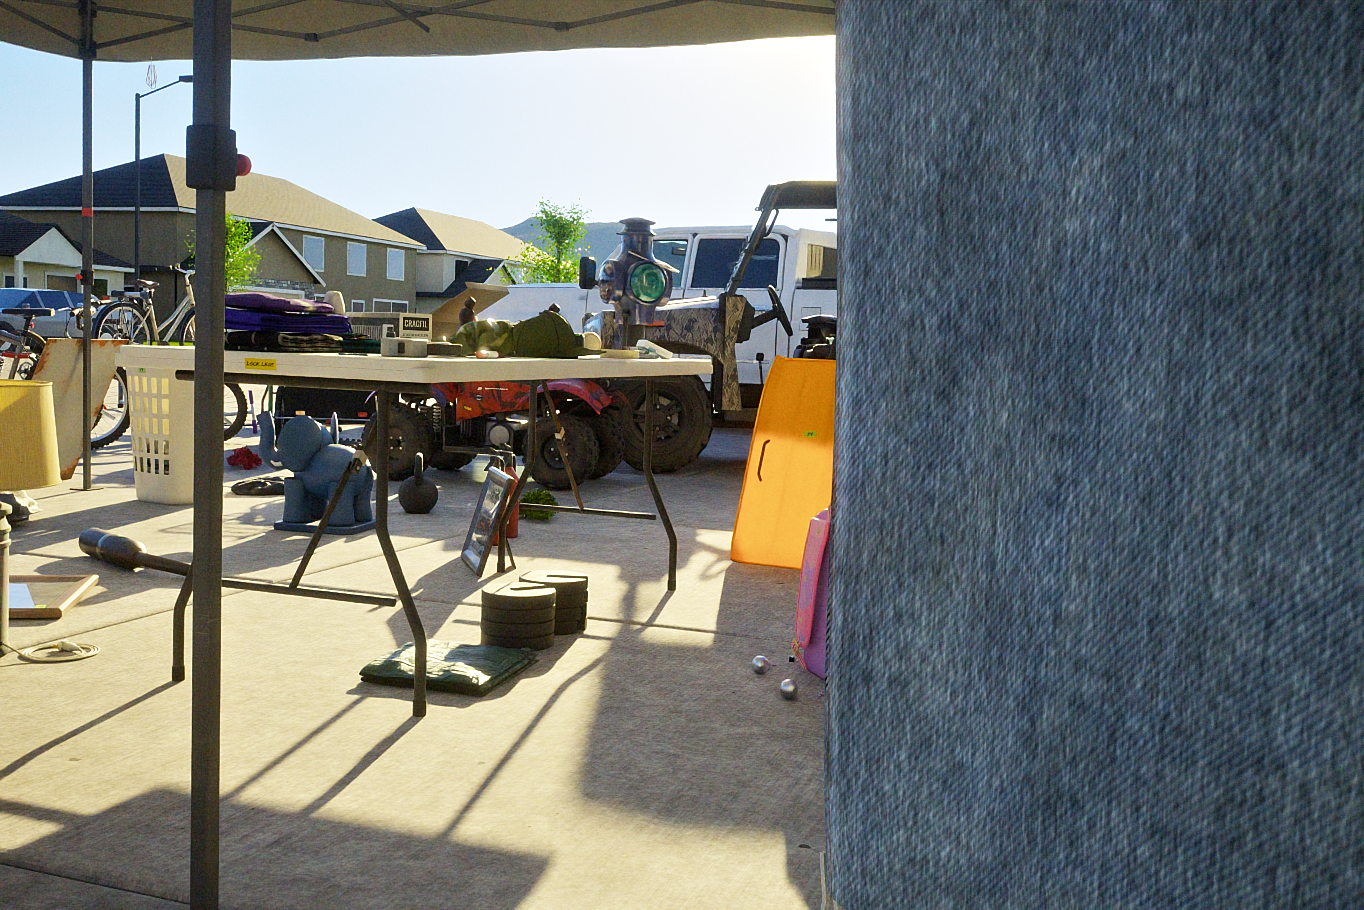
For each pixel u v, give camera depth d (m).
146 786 2.226
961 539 0.283
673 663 3.225
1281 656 0.220
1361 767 0.211
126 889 1.847
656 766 2.437
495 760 2.435
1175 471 0.235
